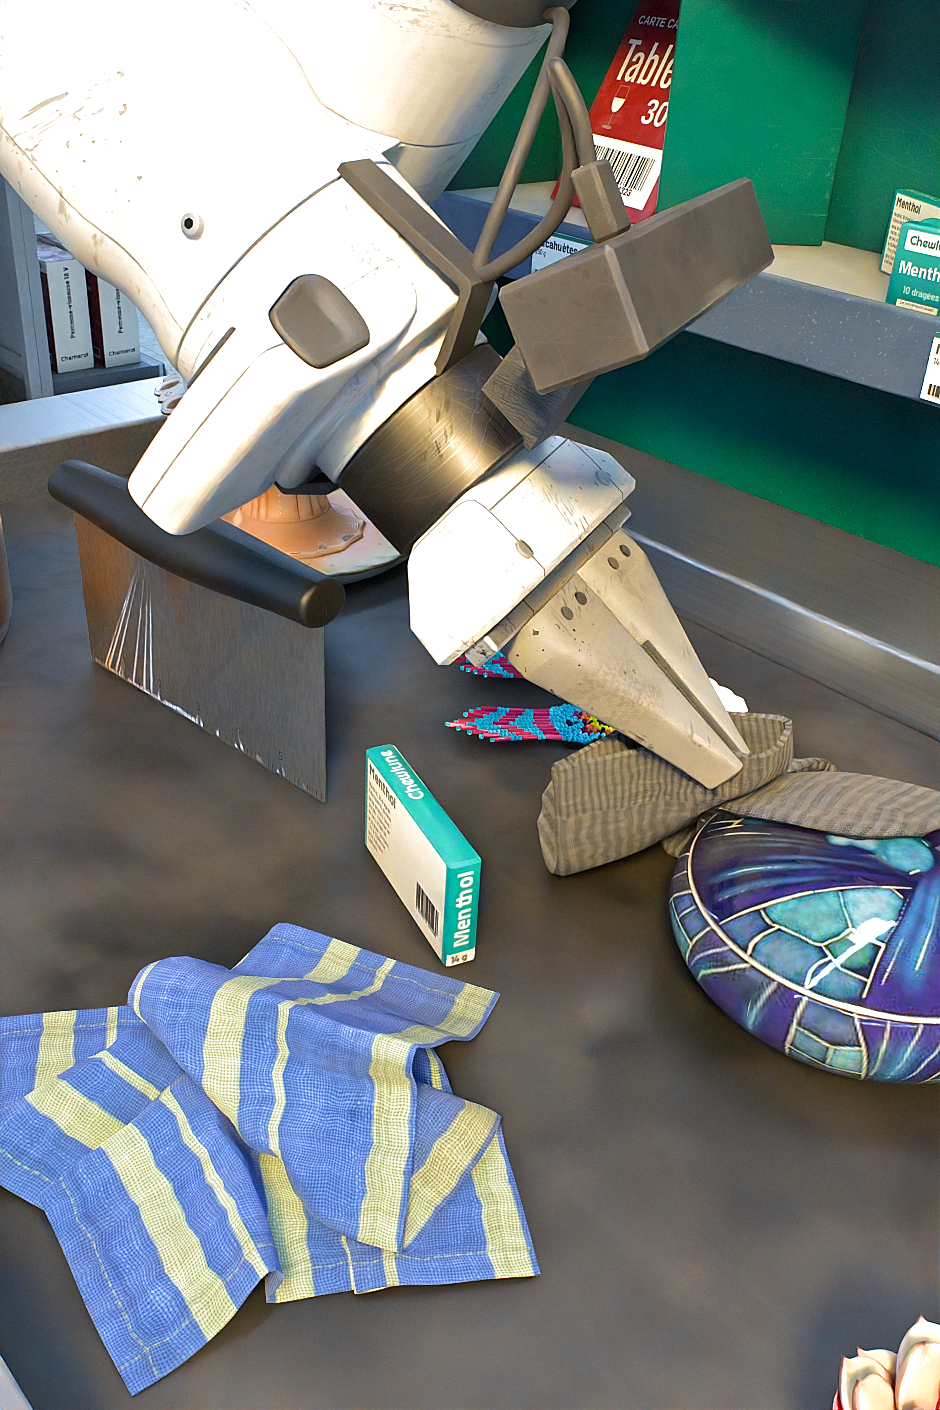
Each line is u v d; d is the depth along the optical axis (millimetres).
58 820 475
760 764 393
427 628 352
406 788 430
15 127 354
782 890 375
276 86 356
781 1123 369
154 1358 298
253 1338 305
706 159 718
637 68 796
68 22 339
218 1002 344
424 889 421
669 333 301
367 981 408
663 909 448
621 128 797
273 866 458
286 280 324
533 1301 317
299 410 321
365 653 596
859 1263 331
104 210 354
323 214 345
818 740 550
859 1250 334
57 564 660
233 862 459
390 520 377
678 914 394
